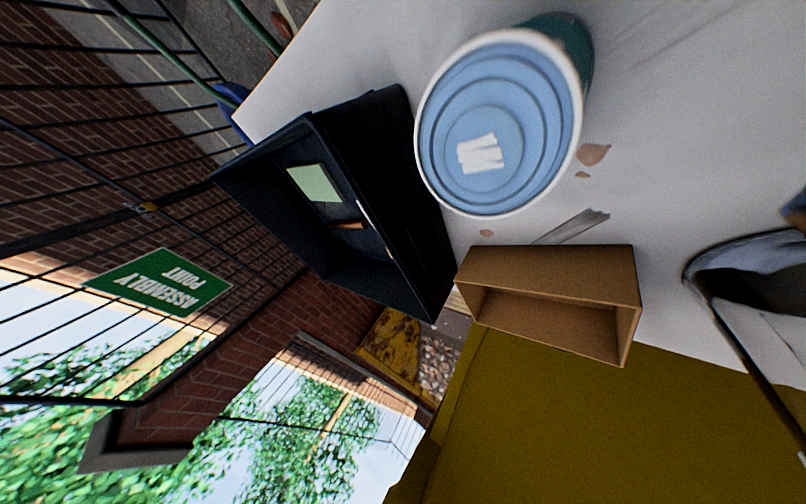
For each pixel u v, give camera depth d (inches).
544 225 10.06
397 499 15.92
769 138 5.72
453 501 18.69
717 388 21.44
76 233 42.16
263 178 18.77
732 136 5.87
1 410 173.01
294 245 21.65
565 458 19.33
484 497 18.55
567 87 3.48
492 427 21.41
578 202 8.56
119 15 27.68
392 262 22.24
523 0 5.82
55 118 84.95
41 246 40.48
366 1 7.55
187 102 79.64
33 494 119.23
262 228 133.41
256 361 62.31
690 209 7.19
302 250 22.40
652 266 9.06
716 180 6.51
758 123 5.62
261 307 65.88
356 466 258.88
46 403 43.62
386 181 8.51
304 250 22.57
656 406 20.93
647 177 7.06
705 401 20.89
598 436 19.98
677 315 10.22
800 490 17.67
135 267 46.80
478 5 6.25
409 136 9.32
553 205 9.14
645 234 8.29
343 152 6.65
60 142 85.70
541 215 9.76
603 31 5.57
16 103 81.14
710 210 7.02
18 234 83.04
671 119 6.04
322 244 24.19
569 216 9.15
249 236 128.70
